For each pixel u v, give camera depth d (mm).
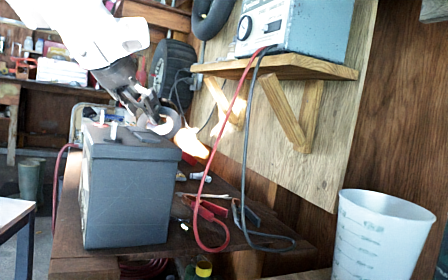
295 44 489
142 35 469
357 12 546
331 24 511
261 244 526
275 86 557
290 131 605
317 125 613
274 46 500
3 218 643
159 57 1442
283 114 584
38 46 3394
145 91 533
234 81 969
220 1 937
